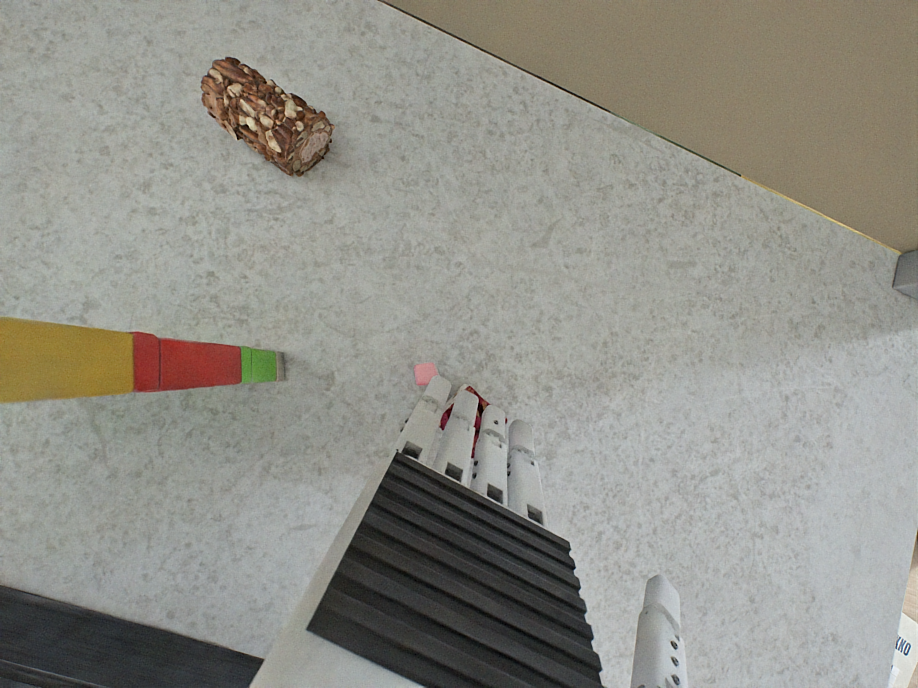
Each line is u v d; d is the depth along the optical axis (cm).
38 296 20.8
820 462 27.3
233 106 19.5
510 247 25.2
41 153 21.4
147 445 20.9
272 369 20.8
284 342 22.5
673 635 13.2
